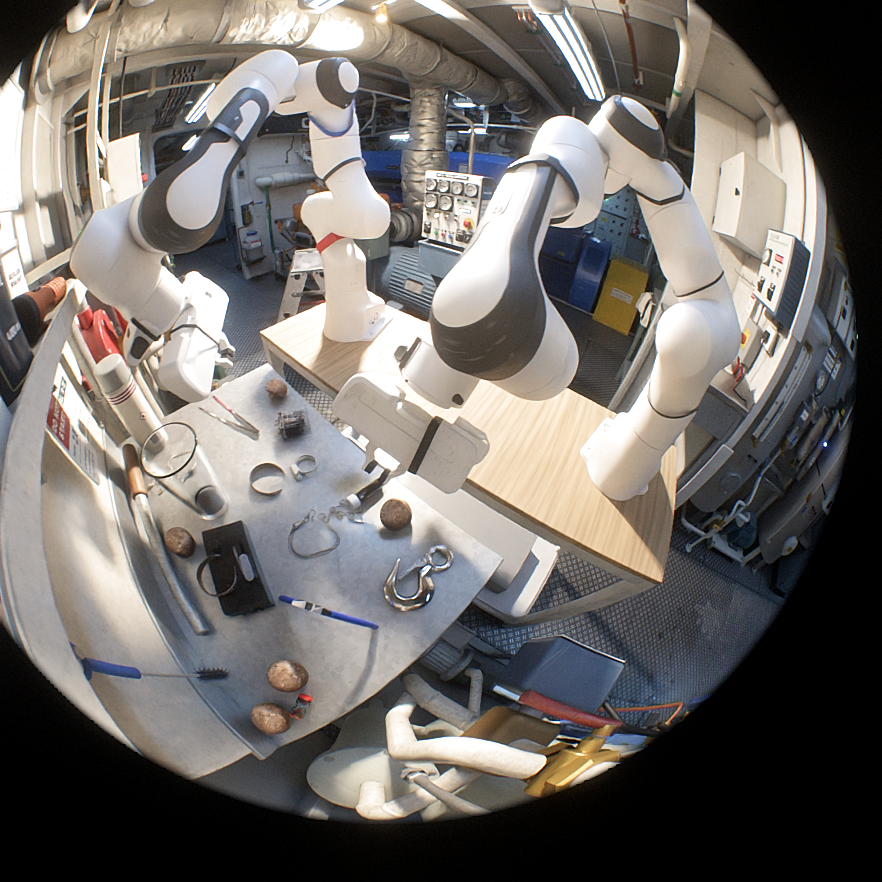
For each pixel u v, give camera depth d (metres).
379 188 4.161
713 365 0.204
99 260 0.203
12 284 0.129
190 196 0.217
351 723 0.241
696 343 0.209
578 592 0.802
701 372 0.214
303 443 0.484
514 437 0.546
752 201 0.335
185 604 0.216
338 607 0.270
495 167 2.589
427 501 1.017
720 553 0.594
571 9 0.321
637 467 0.363
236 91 0.239
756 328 0.462
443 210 1.437
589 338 2.486
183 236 0.233
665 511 0.349
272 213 3.244
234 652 0.192
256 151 2.657
